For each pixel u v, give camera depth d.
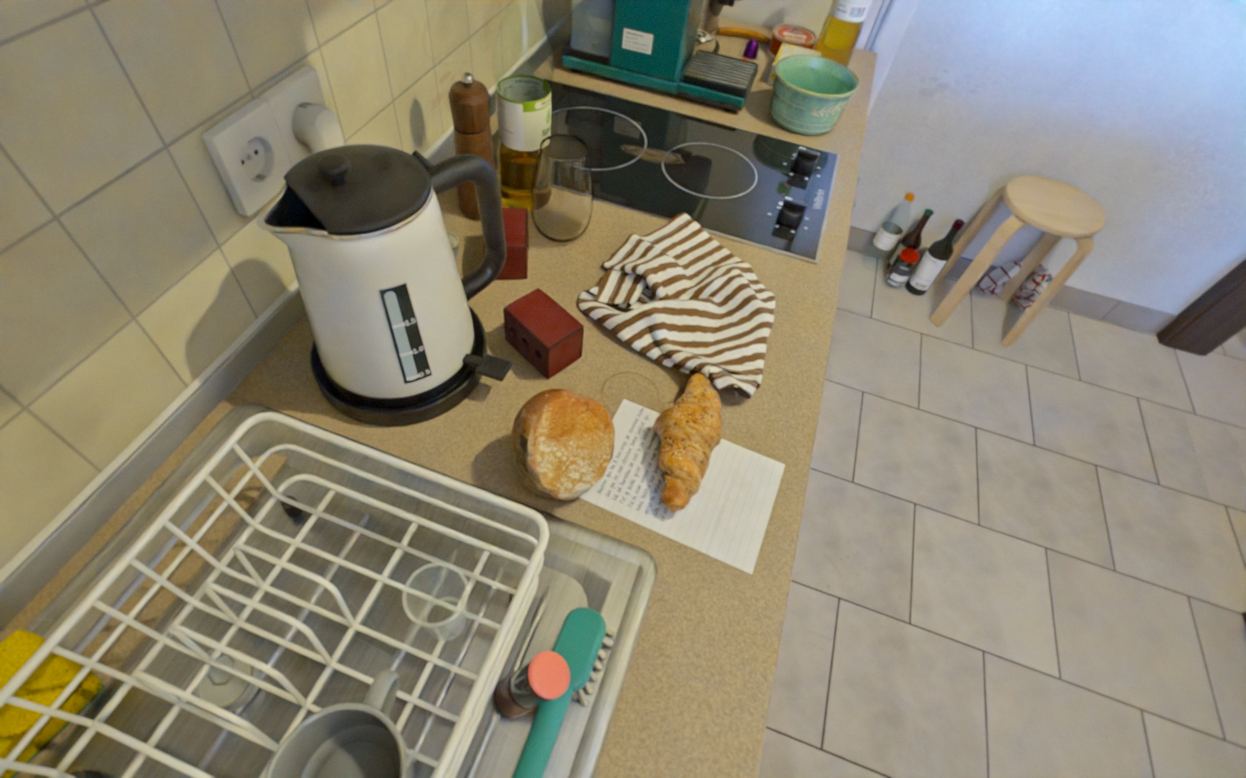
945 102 1.835
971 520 1.628
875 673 1.371
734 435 0.630
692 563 0.543
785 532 0.568
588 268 0.768
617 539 0.548
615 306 0.726
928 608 1.472
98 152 0.435
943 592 1.499
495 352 0.674
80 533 0.509
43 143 0.401
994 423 1.837
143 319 0.510
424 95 0.795
